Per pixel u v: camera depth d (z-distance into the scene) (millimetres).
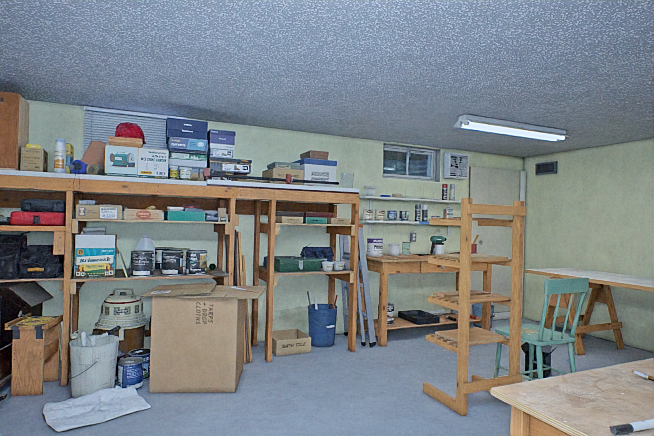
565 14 1831
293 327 4420
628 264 4500
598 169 4818
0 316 3302
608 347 4389
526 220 5689
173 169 3376
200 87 3008
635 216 4448
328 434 2461
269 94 3134
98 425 2495
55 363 3134
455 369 3609
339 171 4621
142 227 3820
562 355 4077
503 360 3881
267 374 3379
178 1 1808
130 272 3284
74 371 2794
